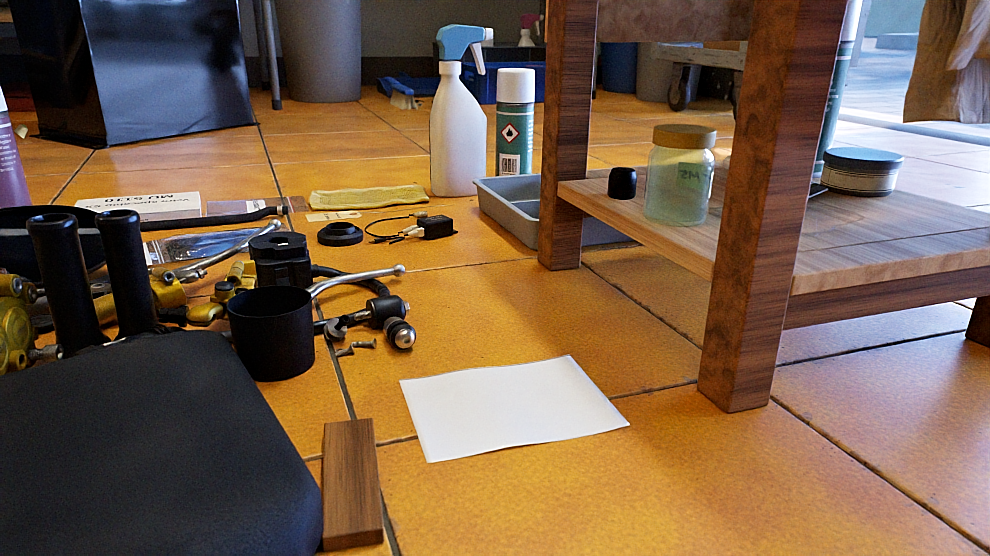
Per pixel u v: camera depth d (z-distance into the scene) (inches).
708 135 23.76
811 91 18.22
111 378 19.31
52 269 23.24
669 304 29.57
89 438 16.66
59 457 15.98
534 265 33.79
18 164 37.53
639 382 23.34
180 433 16.88
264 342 22.37
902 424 21.33
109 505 14.51
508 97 44.50
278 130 68.22
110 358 20.41
